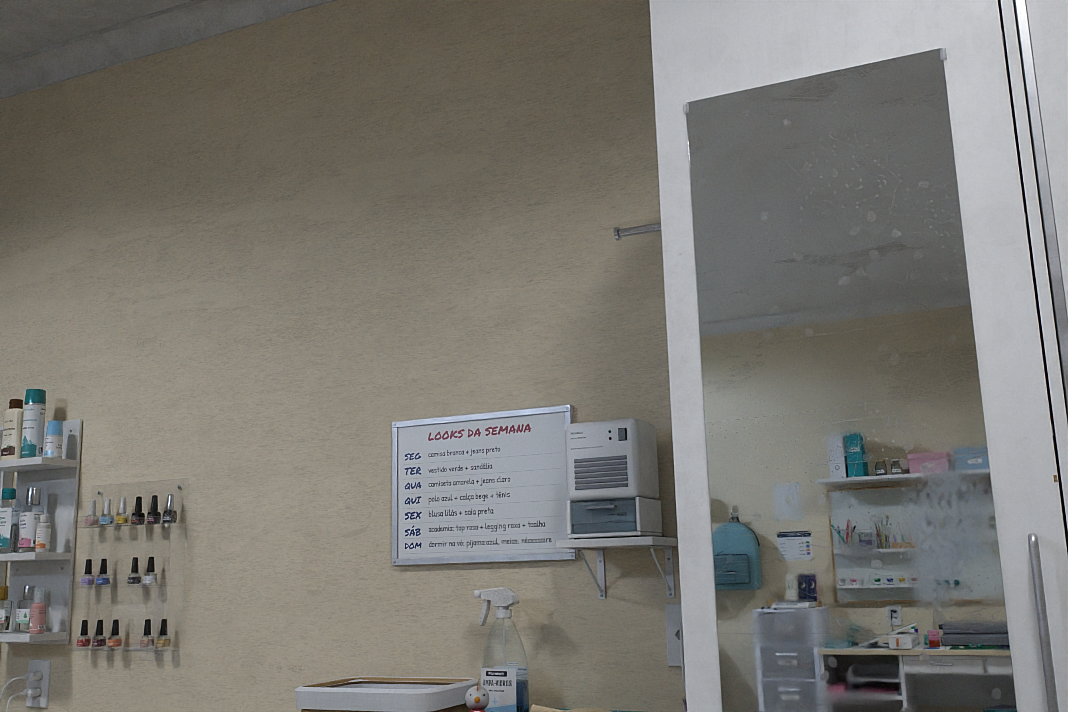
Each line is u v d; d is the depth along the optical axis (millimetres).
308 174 2670
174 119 2905
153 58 2982
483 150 2460
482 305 2389
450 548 2304
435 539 2324
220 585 2564
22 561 2838
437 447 2362
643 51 2328
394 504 2380
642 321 2219
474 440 2325
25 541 2740
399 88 2595
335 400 2515
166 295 2804
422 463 2371
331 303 2570
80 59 3084
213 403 2672
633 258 2252
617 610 2133
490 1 2525
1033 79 1404
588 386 2245
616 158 2311
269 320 2642
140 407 2774
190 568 2612
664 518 2125
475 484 2305
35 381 2958
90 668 2692
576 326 2281
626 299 2243
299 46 2758
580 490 2047
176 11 2878
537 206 2373
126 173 2948
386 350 2478
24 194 3113
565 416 2240
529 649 2199
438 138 2520
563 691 2152
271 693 2448
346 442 2481
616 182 2300
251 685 2476
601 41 2377
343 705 2060
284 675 2442
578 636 2158
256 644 2490
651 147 2279
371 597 2380
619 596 2136
